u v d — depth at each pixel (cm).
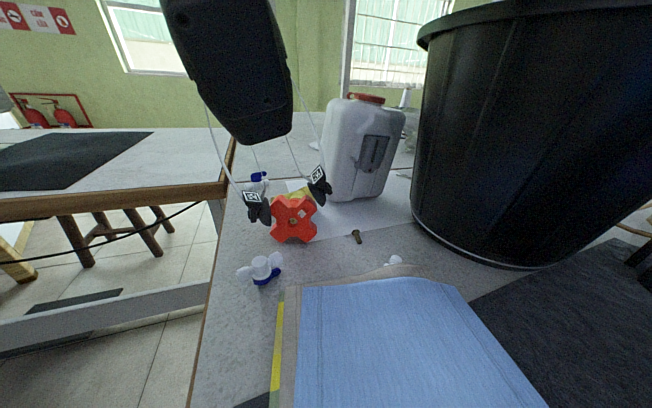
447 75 22.4
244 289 23.2
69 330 60.7
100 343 82.0
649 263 30.1
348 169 35.4
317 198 26.9
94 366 75.8
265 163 55.1
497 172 21.3
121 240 129.7
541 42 15.6
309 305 21.1
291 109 16.8
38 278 104.3
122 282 105.1
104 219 121.3
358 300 21.8
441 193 27.5
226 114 11.6
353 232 31.7
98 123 244.7
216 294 22.5
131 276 108.4
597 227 21.5
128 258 118.1
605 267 28.9
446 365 16.9
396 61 319.2
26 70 207.4
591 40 14.1
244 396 15.6
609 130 15.9
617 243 33.8
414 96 353.8
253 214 24.9
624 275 27.8
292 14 249.1
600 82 14.8
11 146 54.3
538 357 18.7
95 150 52.8
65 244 124.2
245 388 16.0
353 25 107.3
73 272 108.4
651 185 18.1
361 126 31.9
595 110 15.6
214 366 17.1
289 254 28.1
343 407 14.4
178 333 86.7
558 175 18.8
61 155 48.0
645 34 12.9
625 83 14.3
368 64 308.8
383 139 33.4
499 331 20.5
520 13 14.7
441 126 24.8
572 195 19.3
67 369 74.6
